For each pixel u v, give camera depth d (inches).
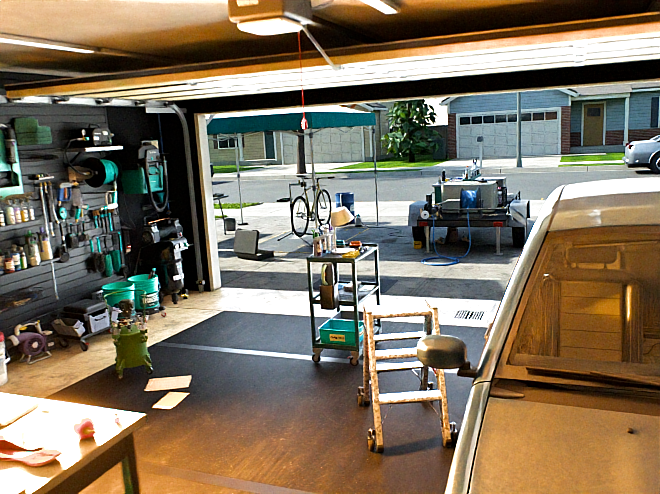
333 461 136.23
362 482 127.48
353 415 157.63
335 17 144.26
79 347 223.58
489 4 139.19
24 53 171.64
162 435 152.81
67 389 185.17
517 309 91.28
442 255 345.36
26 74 215.99
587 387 79.69
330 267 181.87
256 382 182.27
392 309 146.03
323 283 180.56
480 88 231.06
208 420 159.50
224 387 179.96
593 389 79.00
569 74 218.97
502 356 85.62
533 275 94.17
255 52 196.99
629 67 211.66
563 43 143.22
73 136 236.73
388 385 174.77
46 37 148.69
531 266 95.89
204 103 275.95
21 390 186.83
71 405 90.80
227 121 362.88
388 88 243.92
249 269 337.86
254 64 156.21
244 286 300.26
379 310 145.81
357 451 139.88
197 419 160.43
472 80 231.57
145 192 259.26
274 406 165.48
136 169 254.03
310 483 128.20
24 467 73.90
